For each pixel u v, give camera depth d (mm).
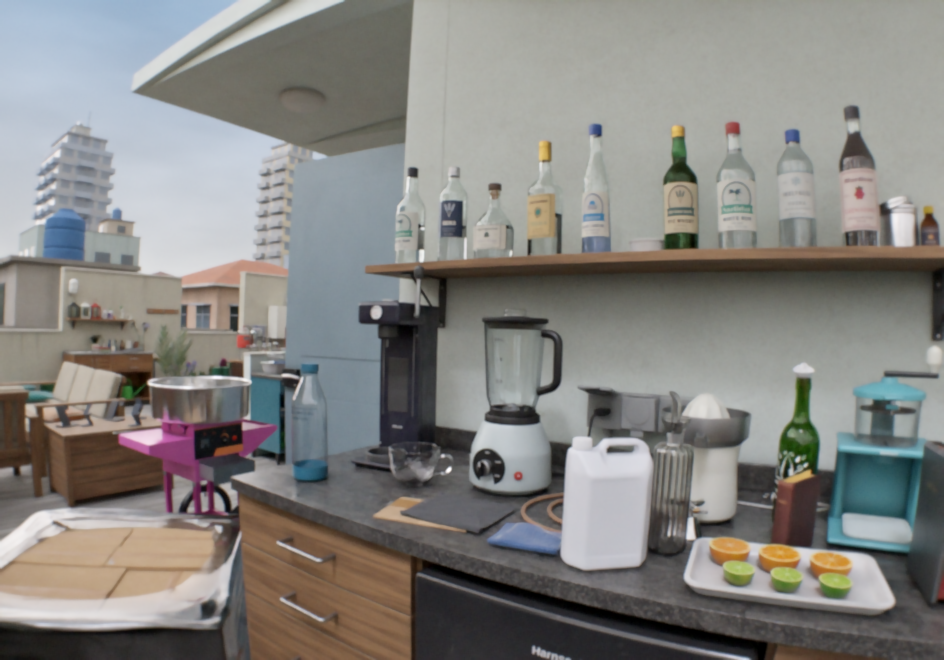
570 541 737
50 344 6212
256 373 4602
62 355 6362
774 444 1086
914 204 925
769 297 1099
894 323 953
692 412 932
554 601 740
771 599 579
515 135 1445
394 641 883
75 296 6508
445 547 806
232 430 2457
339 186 2421
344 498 1027
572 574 712
